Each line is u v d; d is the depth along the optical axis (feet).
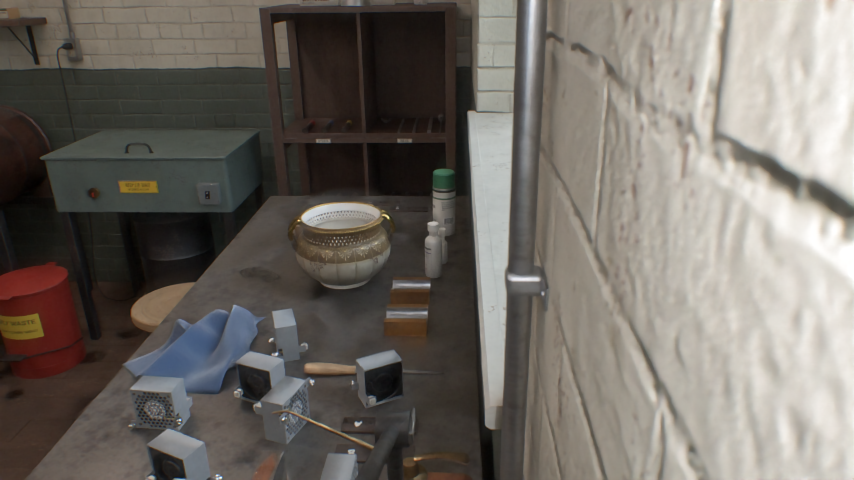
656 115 0.618
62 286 9.153
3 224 9.521
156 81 10.720
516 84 1.269
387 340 4.407
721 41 0.466
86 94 10.846
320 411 3.689
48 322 9.030
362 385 3.690
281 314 4.235
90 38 10.493
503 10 6.409
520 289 1.416
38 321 8.938
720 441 0.465
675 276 0.563
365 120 9.335
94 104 10.906
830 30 0.329
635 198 0.690
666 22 0.589
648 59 0.645
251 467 3.270
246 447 3.411
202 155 8.977
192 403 3.773
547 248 1.369
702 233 0.501
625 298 0.730
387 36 10.212
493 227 3.664
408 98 10.572
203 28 10.369
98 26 10.416
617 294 0.767
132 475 3.227
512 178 1.346
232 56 10.520
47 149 10.910
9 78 10.790
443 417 3.626
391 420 1.980
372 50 10.067
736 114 0.440
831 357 0.327
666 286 0.587
